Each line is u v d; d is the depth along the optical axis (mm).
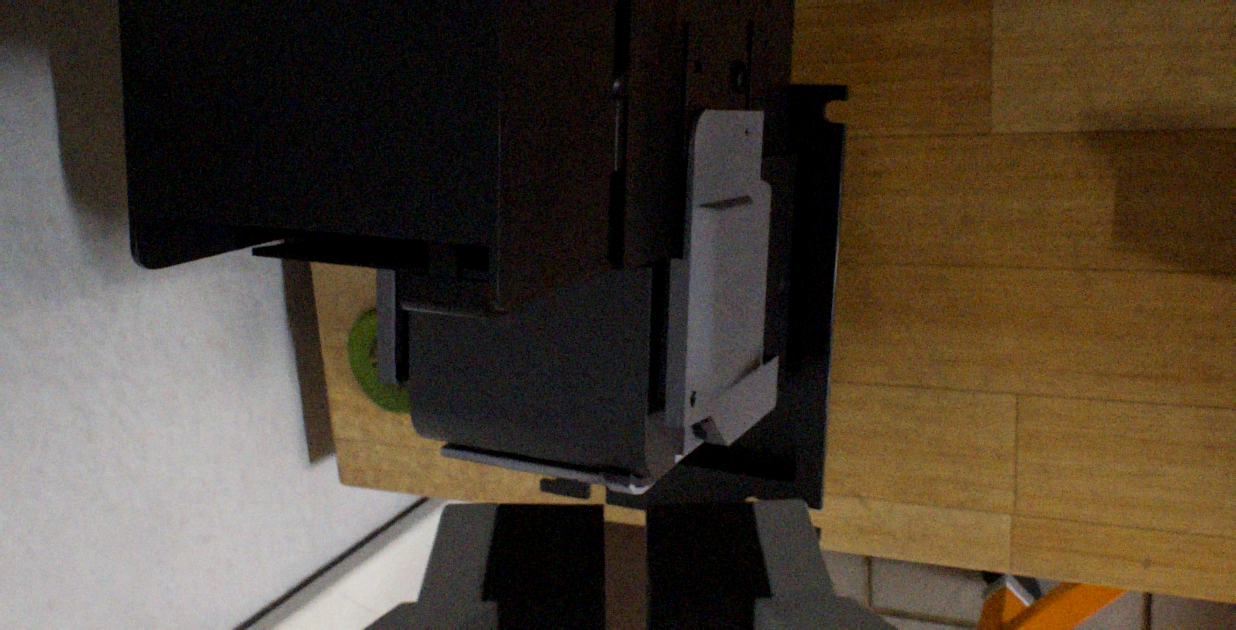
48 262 370
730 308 253
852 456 379
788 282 331
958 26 333
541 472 268
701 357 243
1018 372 350
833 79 352
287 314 477
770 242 309
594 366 250
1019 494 359
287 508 482
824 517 389
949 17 334
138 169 194
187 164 189
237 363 451
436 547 92
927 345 360
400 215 173
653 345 246
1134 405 338
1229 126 310
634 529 1446
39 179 366
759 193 278
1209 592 342
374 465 469
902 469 373
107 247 391
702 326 241
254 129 182
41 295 368
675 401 242
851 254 363
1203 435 332
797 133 327
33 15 361
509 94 165
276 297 471
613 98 200
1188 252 322
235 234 219
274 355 471
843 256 364
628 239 212
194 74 186
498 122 163
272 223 183
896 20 340
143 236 198
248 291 455
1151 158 320
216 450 442
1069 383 344
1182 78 312
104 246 390
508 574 89
